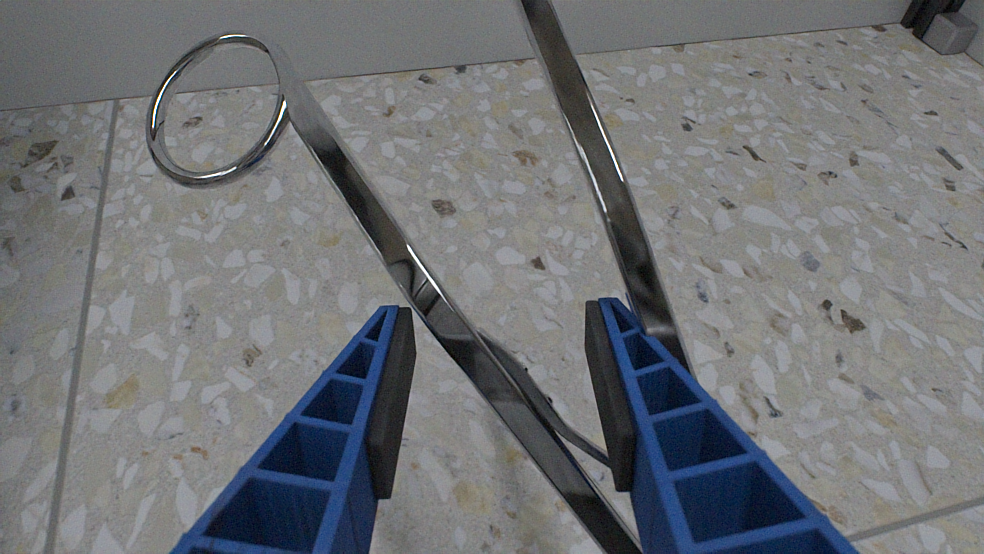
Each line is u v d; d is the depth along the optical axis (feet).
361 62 1.161
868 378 0.820
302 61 1.130
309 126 0.356
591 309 0.337
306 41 1.106
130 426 0.722
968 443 0.768
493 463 0.719
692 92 1.206
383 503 0.683
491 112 1.132
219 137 1.048
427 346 0.813
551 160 1.058
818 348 0.845
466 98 1.154
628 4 1.214
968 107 1.227
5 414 0.723
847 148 1.123
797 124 1.160
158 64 1.069
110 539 0.645
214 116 1.081
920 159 1.115
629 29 1.255
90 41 1.015
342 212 0.955
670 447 0.260
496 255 0.918
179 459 0.701
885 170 1.090
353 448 0.244
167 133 1.047
